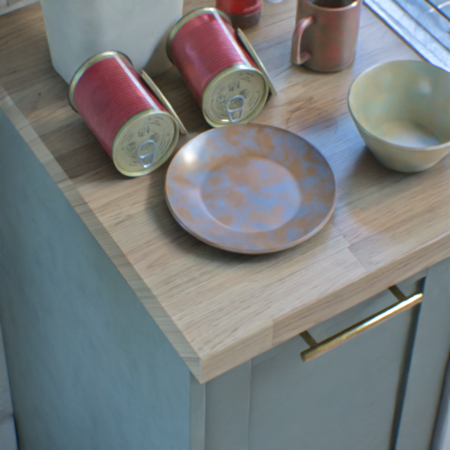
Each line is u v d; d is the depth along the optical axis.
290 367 1.576
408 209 1.521
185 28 1.614
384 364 1.699
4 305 2.071
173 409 1.513
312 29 1.640
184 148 1.559
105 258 1.537
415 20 1.756
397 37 1.732
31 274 1.858
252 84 1.583
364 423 1.766
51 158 1.584
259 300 1.427
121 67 1.554
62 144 1.590
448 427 1.864
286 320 1.418
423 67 1.593
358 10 1.637
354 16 1.635
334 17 1.620
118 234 1.491
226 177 1.545
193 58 1.589
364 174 1.559
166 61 1.669
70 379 1.873
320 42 1.648
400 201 1.529
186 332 1.396
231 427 1.567
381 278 1.473
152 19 1.604
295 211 1.508
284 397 1.610
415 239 1.489
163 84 1.665
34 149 1.633
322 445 1.738
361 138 1.601
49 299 1.820
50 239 1.711
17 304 1.993
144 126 1.513
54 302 1.803
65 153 1.579
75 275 1.669
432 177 1.556
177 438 1.537
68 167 1.563
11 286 1.986
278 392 1.595
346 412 1.720
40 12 1.762
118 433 1.752
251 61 1.581
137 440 1.685
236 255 1.471
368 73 1.583
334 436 1.741
